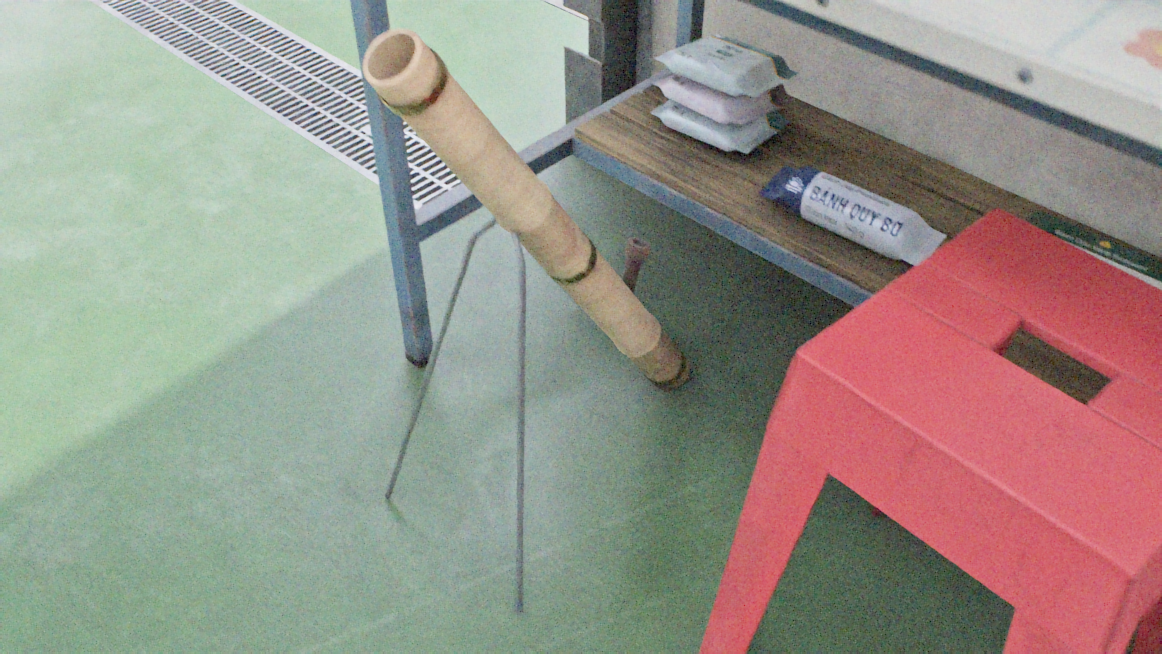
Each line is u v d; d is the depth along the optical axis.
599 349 1.319
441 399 1.261
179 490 1.166
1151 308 0.761
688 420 1.234
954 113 1.268
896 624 1.041
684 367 1.240
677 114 1.260
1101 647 0.638
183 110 1.722
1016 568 0.663
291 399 1.263
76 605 1.064
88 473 1.185
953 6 0.572
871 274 1.093
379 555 1.103
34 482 1.176
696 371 1.291
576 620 1.047
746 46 1.252
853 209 1.099
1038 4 0.573
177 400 1.263
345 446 1.210
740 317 1.359
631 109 1.321
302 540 1.118
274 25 1.924
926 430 0.680
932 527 0.701
